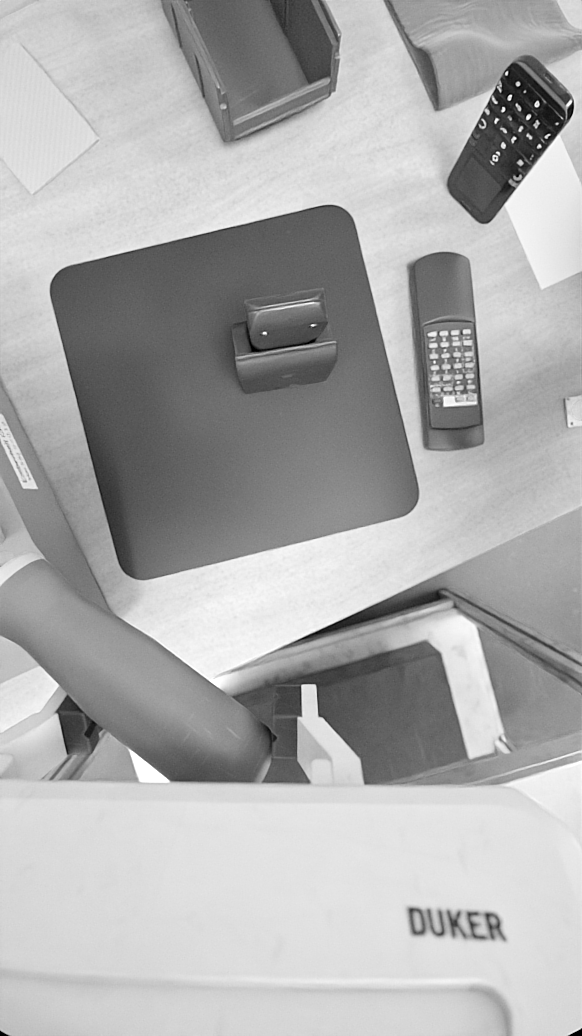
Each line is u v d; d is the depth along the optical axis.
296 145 0.411
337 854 0.093
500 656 1.346
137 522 0.416
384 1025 0.070
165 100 0.408
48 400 0.413
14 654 0.371
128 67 0.406
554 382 0.422
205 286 0.411
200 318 0.412
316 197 0.413
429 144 0.414
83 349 0.410
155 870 0.090
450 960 0.076
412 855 0.093
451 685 1.193
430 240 0.416
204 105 0.408
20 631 0.136
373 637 1.185
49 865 0.091
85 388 0.411
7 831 0.097
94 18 0.404
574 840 0.096
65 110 0.403
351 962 0.076
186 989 0.074
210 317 0.412
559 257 0.418
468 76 0.394
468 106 0.413
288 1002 0.073
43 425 0.413
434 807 0.102
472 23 0.405
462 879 0.088
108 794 0.106
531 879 0.088
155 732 0.133
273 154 0.411
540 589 1.343
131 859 0.092
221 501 0.417
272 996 0.074
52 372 0.412
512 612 1.343
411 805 0.103
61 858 0.092
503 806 0.103
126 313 0.410
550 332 0.421
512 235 0.418
